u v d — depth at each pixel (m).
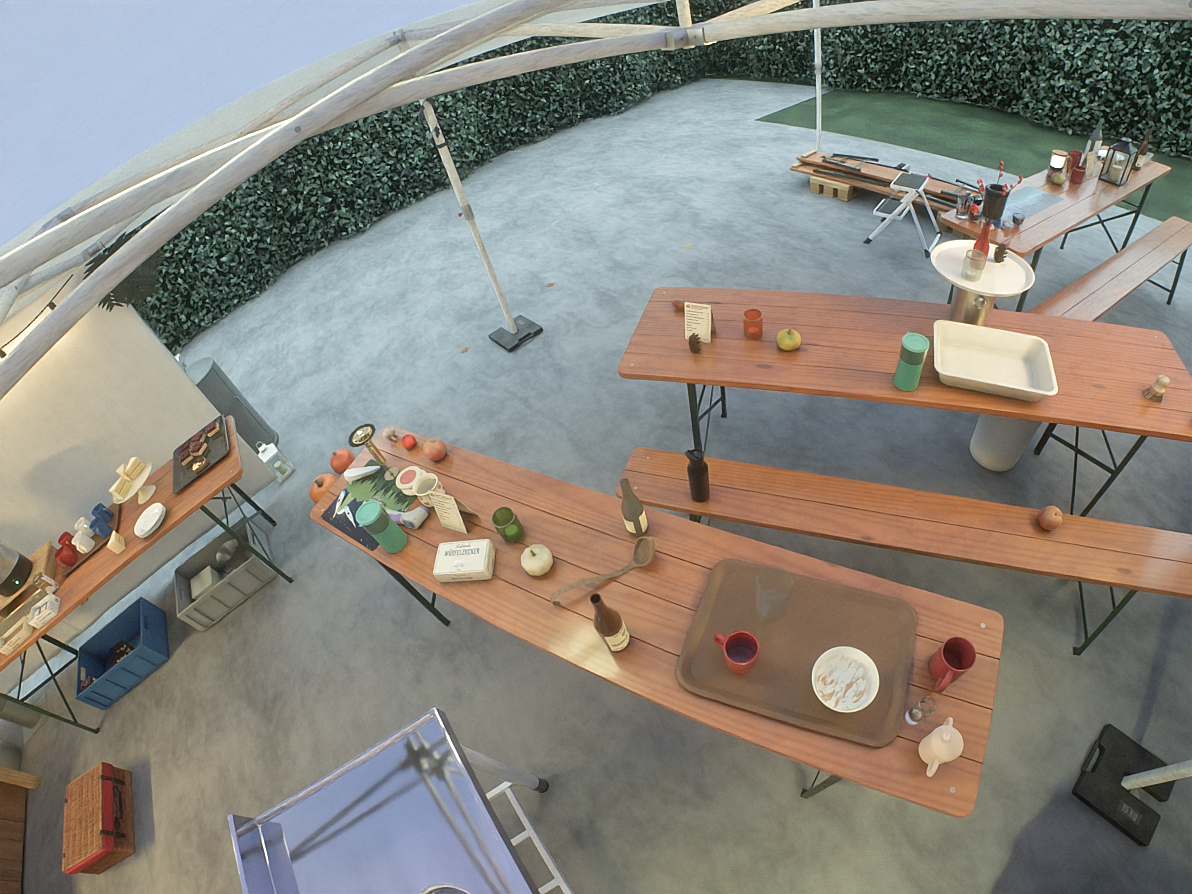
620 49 0.999
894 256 3.352
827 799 1.467
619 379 3.091
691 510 1.824
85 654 2.378
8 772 1.862
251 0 1.216
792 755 0.984
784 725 1.030
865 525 1.610
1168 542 1.227
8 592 1.816
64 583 1.940
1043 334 1.569
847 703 1.009
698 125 6.283
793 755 0.983
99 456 2.285
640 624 1.276
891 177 3.725
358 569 2.587
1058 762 1.291
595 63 6.785
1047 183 2.291
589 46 0.956
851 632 1.123
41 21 0.761
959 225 2.150
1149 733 1.226
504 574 1.466
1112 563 1.258
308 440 3.464
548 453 2.823
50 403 1.998
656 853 1.484
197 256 5.200
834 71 6.385
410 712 2.010
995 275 1.484
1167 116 3.594
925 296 2.993
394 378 3.693
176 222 0.679
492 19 0.802
